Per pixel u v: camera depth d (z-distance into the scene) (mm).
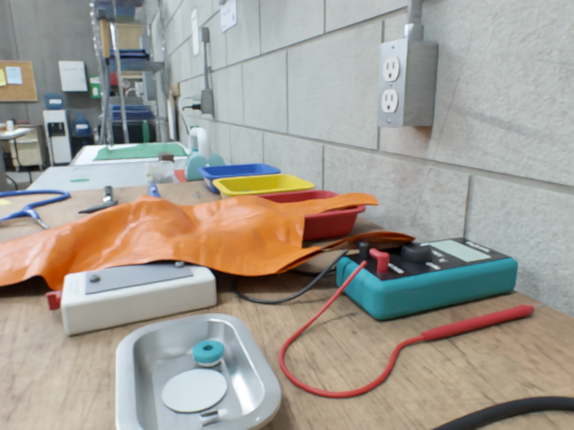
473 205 502
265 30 1110
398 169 632
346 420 252
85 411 261
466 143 502
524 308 363
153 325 317
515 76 431
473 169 502
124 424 220
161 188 929
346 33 731
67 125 7131
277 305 394
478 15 467
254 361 272
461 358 311
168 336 316
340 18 745
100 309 348
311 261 500
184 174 1279
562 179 396
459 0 490
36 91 7059
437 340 334
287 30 972
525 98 424
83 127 7157
